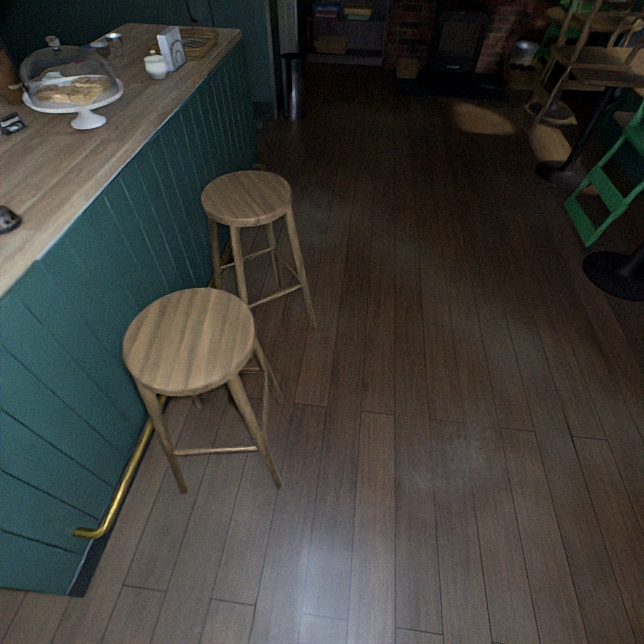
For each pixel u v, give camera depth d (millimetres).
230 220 1262
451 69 3935
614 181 2843
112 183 1112
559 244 2343
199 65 1669
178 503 1351
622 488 1409
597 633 1137
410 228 2423
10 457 859
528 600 1186
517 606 1176
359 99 3791
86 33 3066
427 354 1788
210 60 1722
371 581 1211
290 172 2849
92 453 1149
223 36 1965
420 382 1689
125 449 1328
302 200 2609
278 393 1524
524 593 1198
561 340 1856
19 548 911
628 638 1131
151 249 1363
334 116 3517
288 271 2144
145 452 1459
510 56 4193
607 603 1185
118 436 1277
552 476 1433
